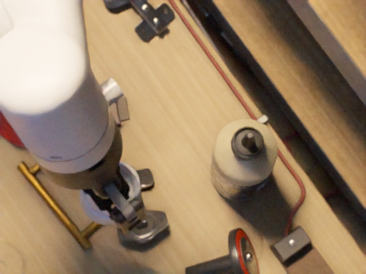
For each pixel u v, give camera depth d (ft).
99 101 2.712
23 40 2.552
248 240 4.047
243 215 4.129
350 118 4.135
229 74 4.237
